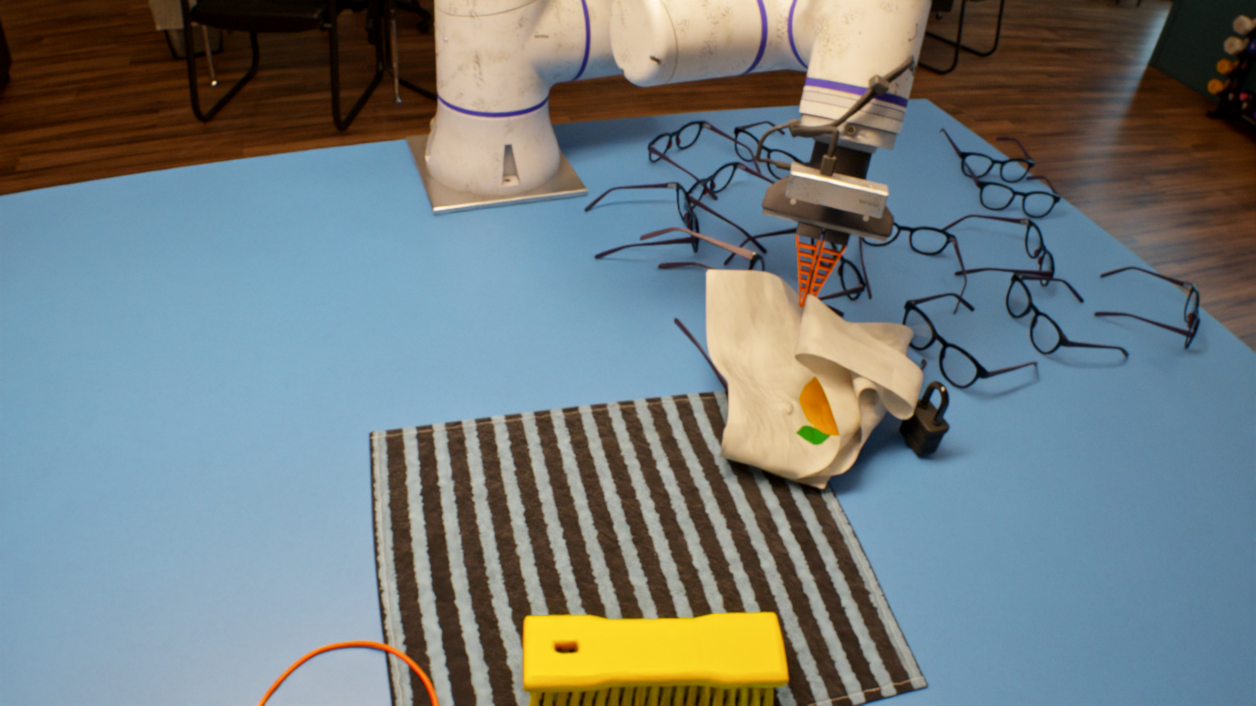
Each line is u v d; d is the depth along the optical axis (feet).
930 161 4.629
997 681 2.184
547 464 2.636
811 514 2.578
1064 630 2.325
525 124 3.702
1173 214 10.412
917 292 3.596
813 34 2.497
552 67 3.604
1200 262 9.490
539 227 3.691
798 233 2.665
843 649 2.221
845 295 3.338
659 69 2.477
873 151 2.539
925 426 2.734
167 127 9.513
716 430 2.821
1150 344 3.489
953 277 3.720
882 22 2.329
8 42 11.398
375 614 2.183
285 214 3.597
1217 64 13.381
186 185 3.718
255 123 9.728
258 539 2.319
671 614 2.263
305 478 2.507
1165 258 9.443
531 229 3.673
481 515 2.458
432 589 2.249
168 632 2.060
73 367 2.754
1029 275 3.571
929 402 2.825
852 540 2.513
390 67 10.831
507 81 3.518
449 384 2.884
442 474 2.562
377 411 2.752
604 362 3.048
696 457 2.719
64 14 12.363
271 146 9.318
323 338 3.001
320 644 2.096
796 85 12.116
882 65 2.366
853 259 3.744
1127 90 14.147
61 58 10.971
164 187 3.691
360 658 2.080
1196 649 2.291
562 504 2.520
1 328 2.864
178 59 11.035
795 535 2.510
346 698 1.992
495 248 3.536
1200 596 2.447
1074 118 12.594
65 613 2.052
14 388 2.645
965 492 2.720
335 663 2.060
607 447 2.716
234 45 11.574
